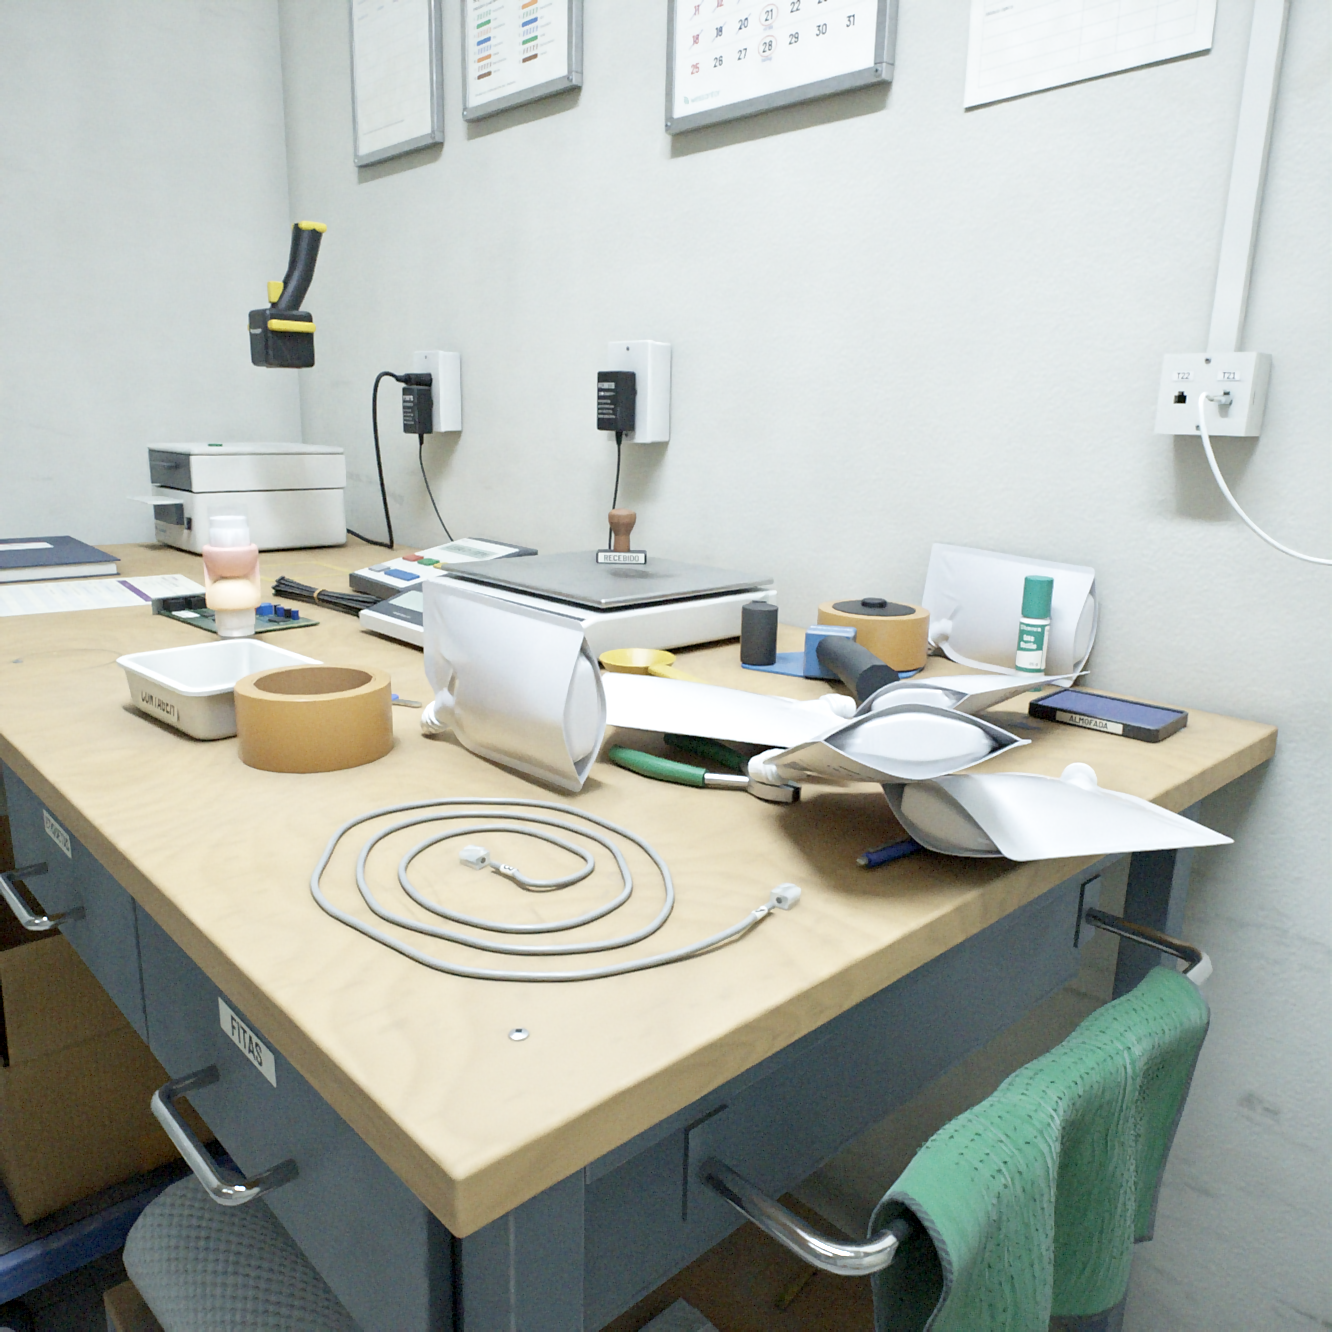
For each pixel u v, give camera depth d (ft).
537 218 4.585
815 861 1.794
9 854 4.751
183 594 3.794
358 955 1.452
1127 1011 1.813
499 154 4.716
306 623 3.586
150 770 2.159
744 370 3.842
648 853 1.802
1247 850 2.796
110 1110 4.005
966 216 3.125
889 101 3.257
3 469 5.512
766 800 2.073
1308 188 2.485
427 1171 1.086
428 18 4.871
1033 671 2.940
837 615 3.102
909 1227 1.359
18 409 5.508
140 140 5.665
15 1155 3.793
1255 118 2.501
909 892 1.685
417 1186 1.109
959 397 3.225
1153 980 1.915
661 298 4.101
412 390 5.091
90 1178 3.999
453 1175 1.047
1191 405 2.629
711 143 3.805
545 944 1.494
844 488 3.590
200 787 2.070
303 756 2.152
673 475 4.191
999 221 3.052
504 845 1.829
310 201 6.060
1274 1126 2.846
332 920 1.548
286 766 2.157
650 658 2.996
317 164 5.939
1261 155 2.504
